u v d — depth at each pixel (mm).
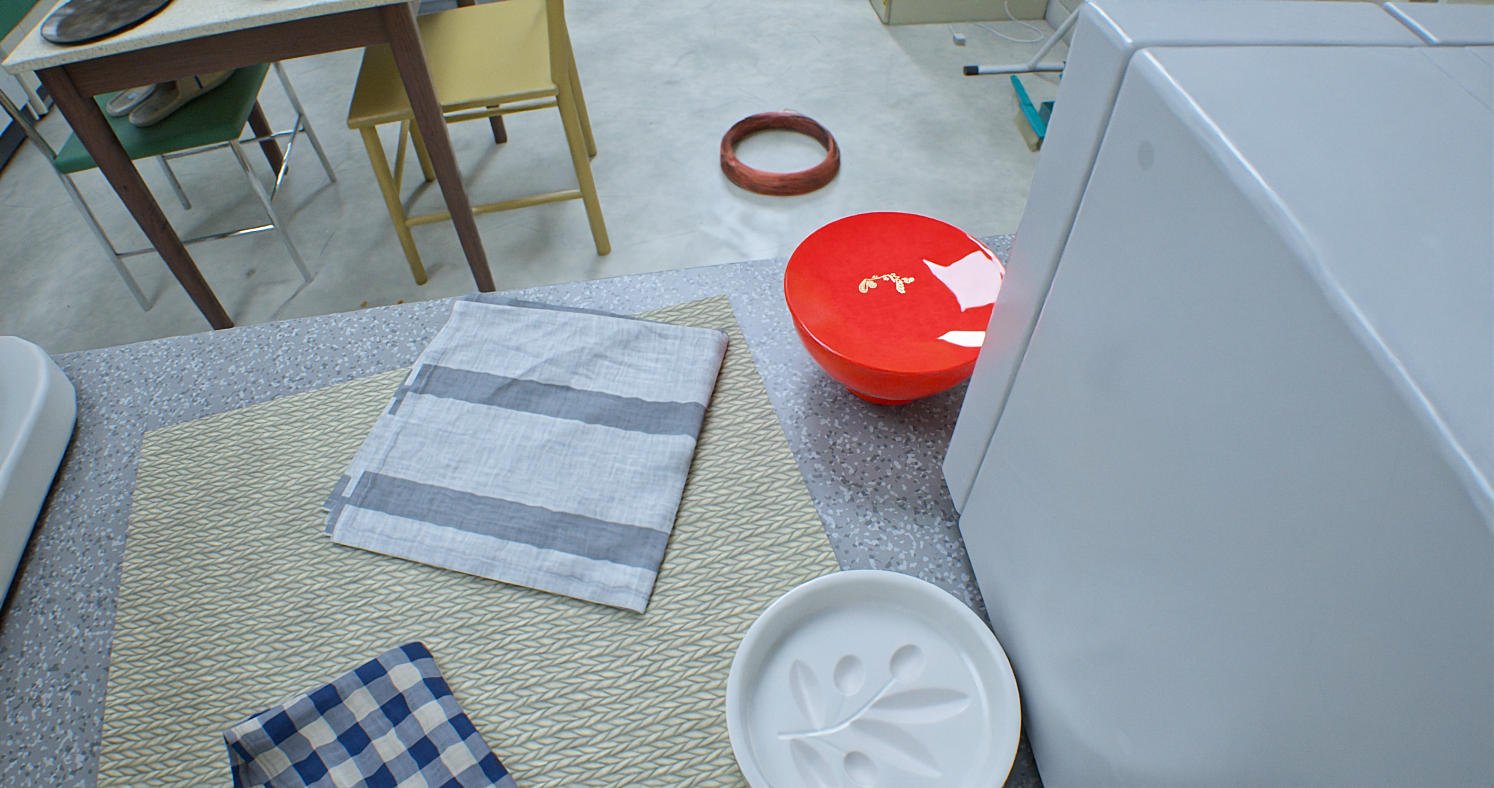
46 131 2329
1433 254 148
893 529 412
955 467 392
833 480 430
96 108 1284
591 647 370
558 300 515
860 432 450
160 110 1493
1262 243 163
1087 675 269
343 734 330
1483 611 116
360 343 495
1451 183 164
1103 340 237
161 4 1192
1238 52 198
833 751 326
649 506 410
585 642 371
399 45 1289
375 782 320
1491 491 115
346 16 1242
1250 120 177
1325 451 151
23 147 2277
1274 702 172
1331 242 150
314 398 463
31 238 1979
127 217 2017
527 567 391
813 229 1915
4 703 346
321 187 2061
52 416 425
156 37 1159
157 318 1769
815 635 358
